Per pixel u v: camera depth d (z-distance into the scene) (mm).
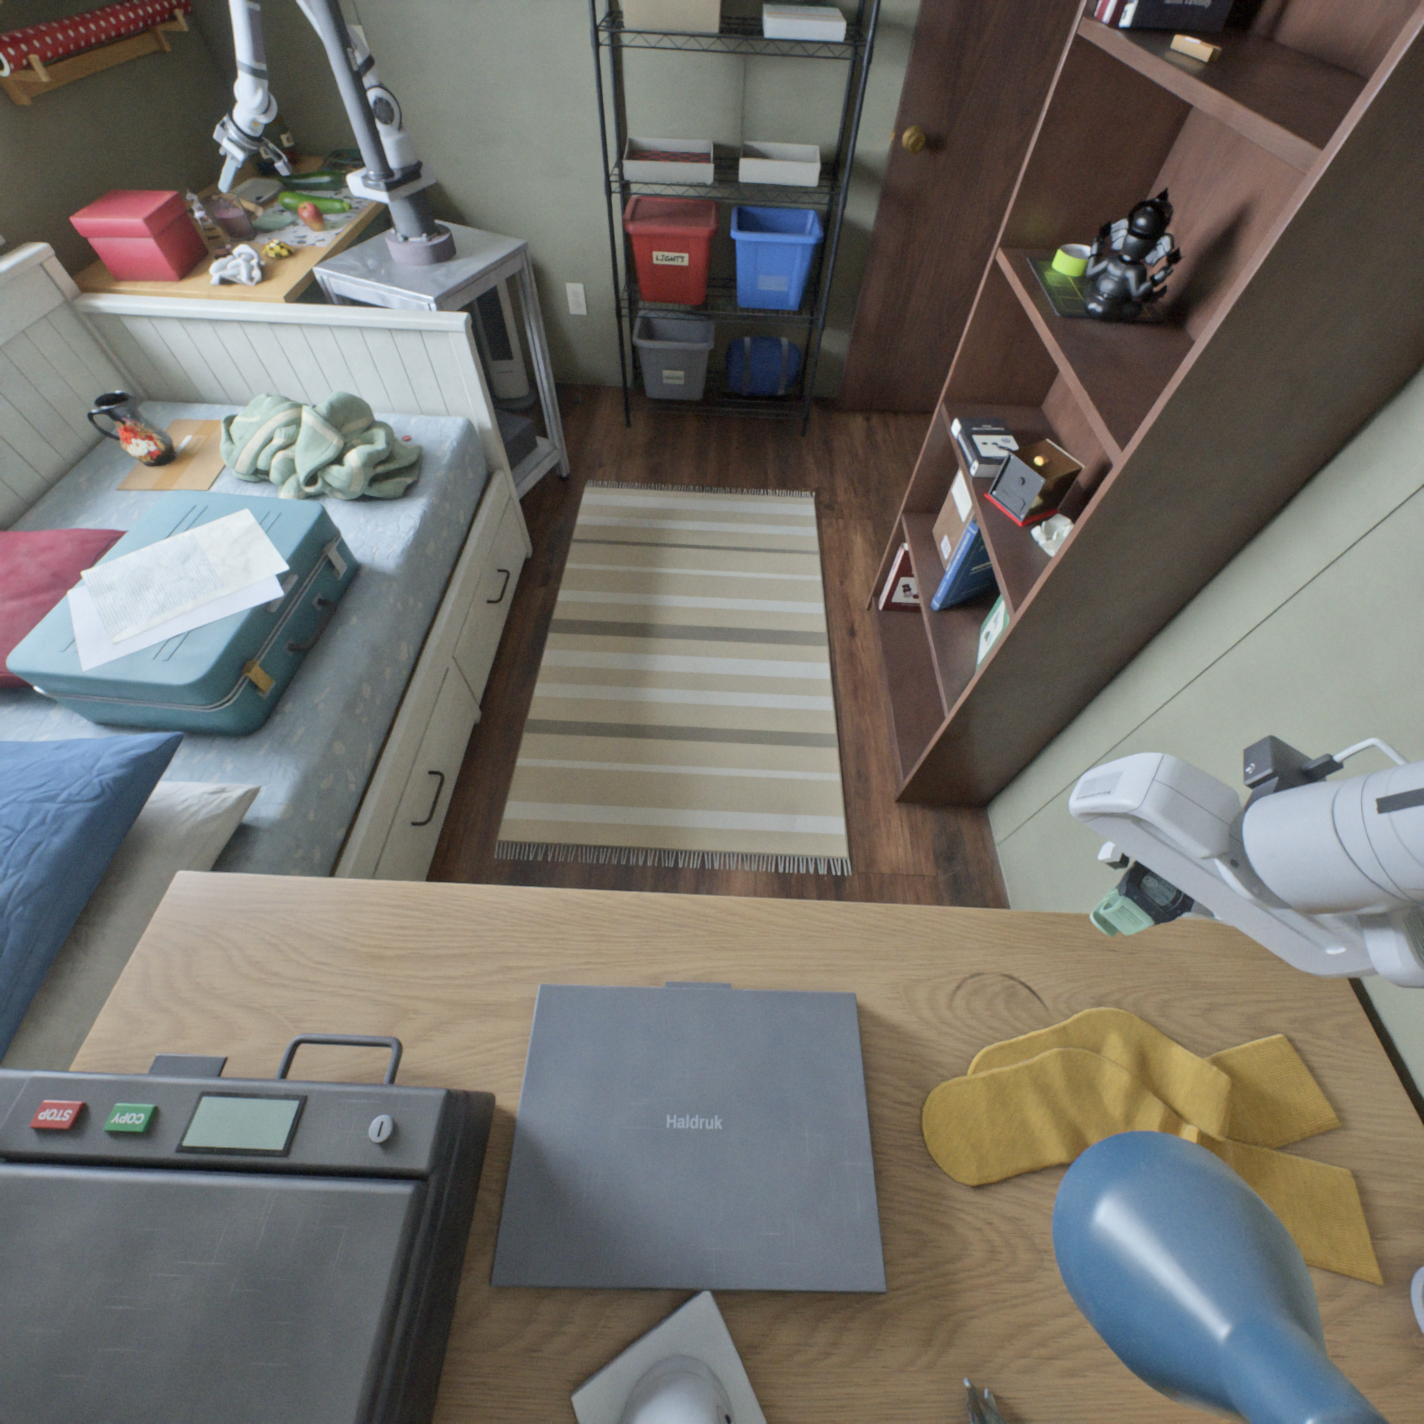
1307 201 540
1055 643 1048
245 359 1564
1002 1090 601
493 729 1691
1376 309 608
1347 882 322
